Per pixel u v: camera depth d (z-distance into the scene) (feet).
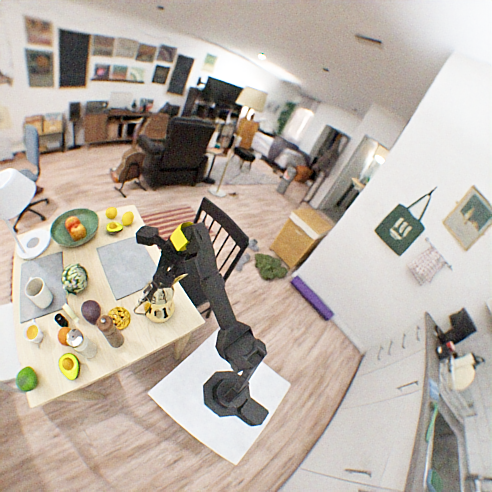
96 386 2.580
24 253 1.528
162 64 7.721
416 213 3.603
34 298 1.172
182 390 2.013
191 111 11.186
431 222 3.354
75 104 5.816
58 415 1.748
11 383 1.527
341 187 13.046
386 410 2.411
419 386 2.199
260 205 10.290
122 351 1.588
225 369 2.430
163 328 1.959
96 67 5.325
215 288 1.321
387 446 1.601
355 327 5.788
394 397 2.554
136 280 2.189
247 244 2.963
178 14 4.229
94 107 6.540
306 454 2.910
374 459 1.538
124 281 2.105
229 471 2.312
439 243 3.306
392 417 2.114
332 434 2.933
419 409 1.750
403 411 2.022
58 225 1.999
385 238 4.347
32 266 1.540
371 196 4.377
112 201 6.246
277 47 6.380
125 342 1.665
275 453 2.832
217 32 6.094
